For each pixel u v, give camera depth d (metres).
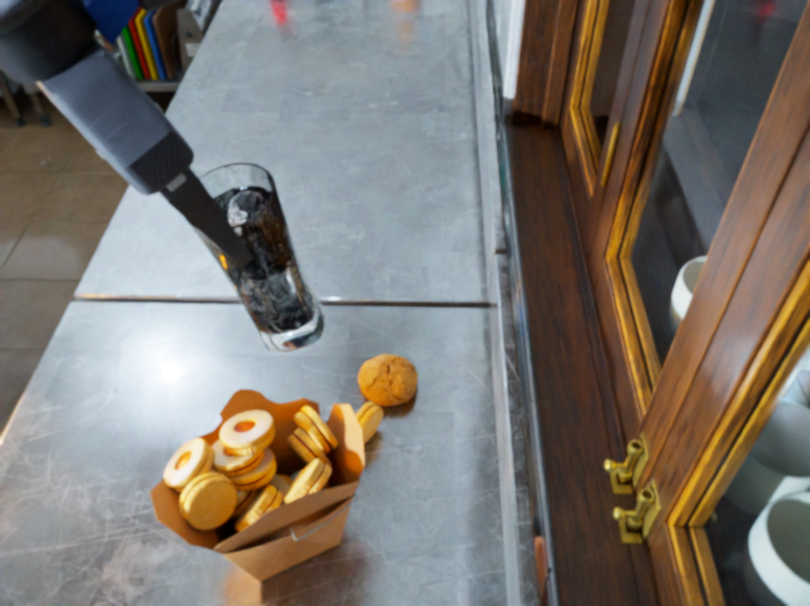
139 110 0.327
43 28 0.314
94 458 0.819
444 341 0.934
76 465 0.813
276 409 0.693
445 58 1.473
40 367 0.915
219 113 1.339
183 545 0.744
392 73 1.433
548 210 1.025
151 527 0.759
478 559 0.728
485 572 0.719
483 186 1.112
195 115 1.335
